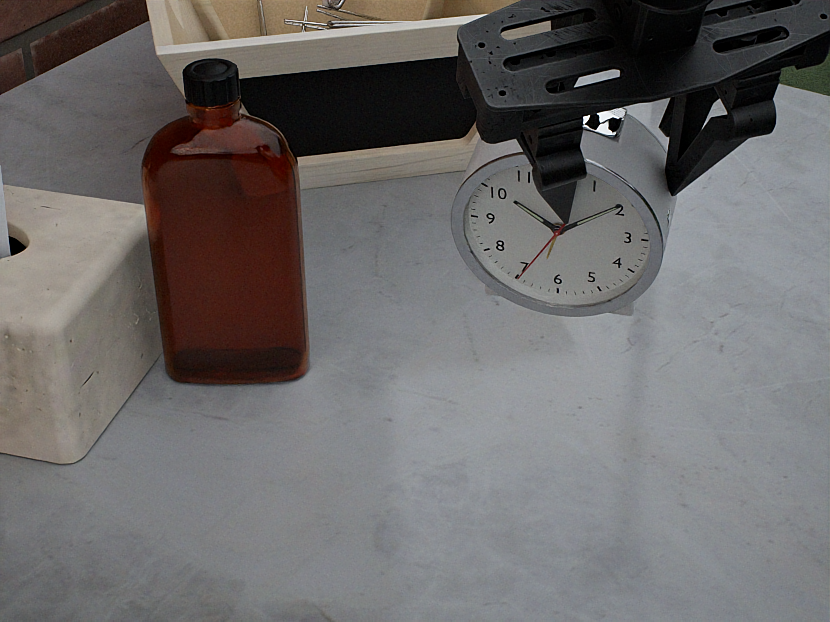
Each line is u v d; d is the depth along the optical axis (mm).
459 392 960
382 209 1154
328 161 1160
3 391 883
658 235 677
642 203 667
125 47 1411
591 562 830
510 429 928
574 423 932
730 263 1084
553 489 881
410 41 1071
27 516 867
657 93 575
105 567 831
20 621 798
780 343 1001
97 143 1251
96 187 1188
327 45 1057
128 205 958
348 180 1183
